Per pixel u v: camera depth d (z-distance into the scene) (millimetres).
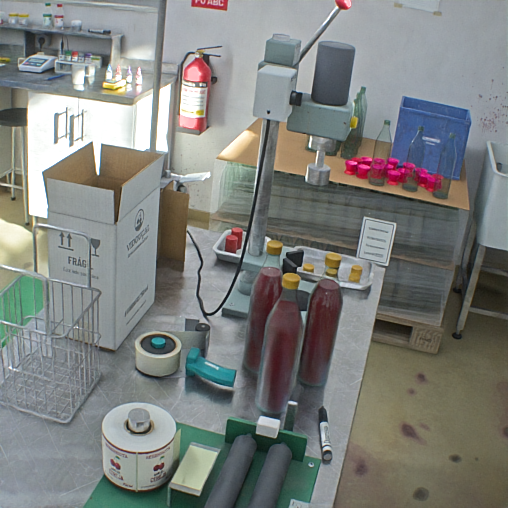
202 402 1377
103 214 1348
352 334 1664
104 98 3342
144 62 3847
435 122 3136
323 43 1438
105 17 3803
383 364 3109
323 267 1954
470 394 2960
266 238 2018
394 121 3648
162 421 1056
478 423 2780
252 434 1147
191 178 1930
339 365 1543
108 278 1411
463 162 3509
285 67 1456
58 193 1352
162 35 1781
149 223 1540
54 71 3683
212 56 3751
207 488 1068
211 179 4070
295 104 1434
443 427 2740
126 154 1550
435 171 3235
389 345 3255
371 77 3579
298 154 3278
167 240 1883
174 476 1023
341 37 3529
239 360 1520
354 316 1740
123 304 1484
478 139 3565
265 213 1654
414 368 3103
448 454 2592
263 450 1156
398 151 3242
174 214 1844
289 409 1139
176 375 1443
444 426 2746
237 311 1673
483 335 3421
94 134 3454
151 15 3733
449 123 3120
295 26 3565
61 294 1462
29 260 3595
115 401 1345
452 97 3509
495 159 3475
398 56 3494
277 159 3177
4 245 3711
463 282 3515
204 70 3652
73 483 1133
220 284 1810
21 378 1359
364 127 3705
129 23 3784
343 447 1299
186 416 1332
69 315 1481
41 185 3666
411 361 3152
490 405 2898
